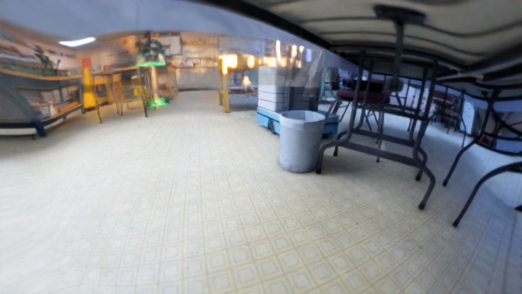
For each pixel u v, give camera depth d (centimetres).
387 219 68.3
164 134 161.7
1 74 135.4
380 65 141.7
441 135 205.7
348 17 42.2
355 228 64.6
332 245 57.7
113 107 338.2
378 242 57.8
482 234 49.0
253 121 213.5
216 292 42.2
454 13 18.3
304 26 52.5
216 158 117.3
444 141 179.9
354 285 44.1
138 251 50.4
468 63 42.4
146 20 26.9
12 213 50.8
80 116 275.4
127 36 516.7
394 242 57.2
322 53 94.4
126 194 76.9
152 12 26.8
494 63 28.3
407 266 47.3
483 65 31.6
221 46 643.6
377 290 41.8
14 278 32.7
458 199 76.7
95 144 135.5
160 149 128.4
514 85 51.1
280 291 43.5
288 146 97.9
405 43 55.5
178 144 138.7
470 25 21.6
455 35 26.0
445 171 108.1
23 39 292.2
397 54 40.0
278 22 44.1
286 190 87.0
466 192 81.7
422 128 63.5
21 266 34.7
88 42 400.8
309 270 49.3
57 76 176.6
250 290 43.5
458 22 21.5
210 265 49.6
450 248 49.0
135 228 59.1
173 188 84.4
